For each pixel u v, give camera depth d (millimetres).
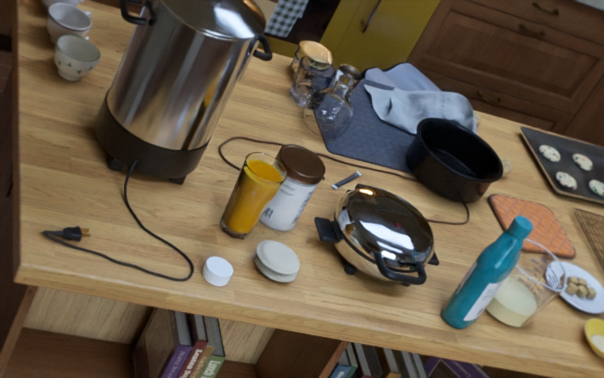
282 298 2040
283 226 2188
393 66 4064
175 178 2155
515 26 4213
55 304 2279
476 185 2533
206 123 2073
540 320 2347
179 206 2117
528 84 4411
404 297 2203
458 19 4149
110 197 2050
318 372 2227
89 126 2189
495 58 4291
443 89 4337
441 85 4321
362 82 2819
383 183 2498
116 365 2329
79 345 2327
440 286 2285
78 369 2276
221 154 2303
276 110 2541
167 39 1954
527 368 2251
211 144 2323
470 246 2452
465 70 4298
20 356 2237
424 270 2154
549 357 2259
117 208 2034
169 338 2166
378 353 2359
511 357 2219
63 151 2094
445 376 2510
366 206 2192
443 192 2536
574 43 4318
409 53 4178
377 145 2608
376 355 2365
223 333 2428
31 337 2288
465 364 2471
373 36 4099
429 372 2534
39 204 1951
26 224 1899
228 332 2429
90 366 2296
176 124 2039
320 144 2510
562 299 2448
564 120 4555
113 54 2427
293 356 2343
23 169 2005
